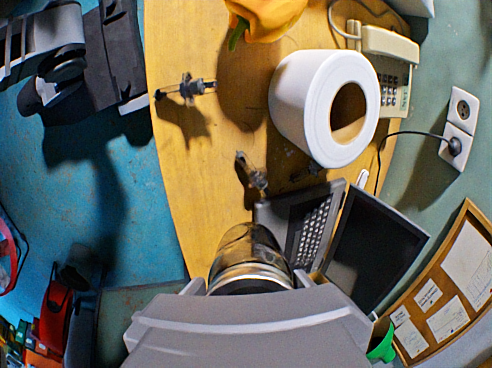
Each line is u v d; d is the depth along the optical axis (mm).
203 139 280
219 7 188
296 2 139
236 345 50
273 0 138
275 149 326
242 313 66
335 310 57
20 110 315
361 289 422
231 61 233
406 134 393
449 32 137
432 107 283
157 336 52
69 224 968
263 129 301
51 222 896
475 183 182
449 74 196
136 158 956
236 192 346
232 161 313
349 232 425
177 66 216
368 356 276
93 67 527
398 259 305
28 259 906
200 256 403
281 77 233
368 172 427
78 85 463
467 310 143
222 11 192
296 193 370
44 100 377
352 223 410
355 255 422
